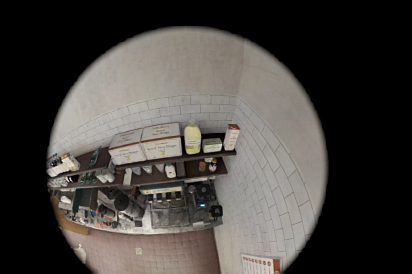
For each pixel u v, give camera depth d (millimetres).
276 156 458
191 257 1826
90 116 603
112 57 314
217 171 1122
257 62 335
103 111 621
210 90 661
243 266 722
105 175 916
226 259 1254
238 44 332
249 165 751
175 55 424
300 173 298
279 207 436
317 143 187
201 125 920
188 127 707
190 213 1557
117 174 1079
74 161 701
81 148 819
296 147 309
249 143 709
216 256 1805
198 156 846
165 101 699
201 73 549
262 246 529
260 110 504
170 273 1590
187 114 816
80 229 1631
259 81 408
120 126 781
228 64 482
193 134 711
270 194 525
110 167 1012
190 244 2003
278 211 441
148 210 1581
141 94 614
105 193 1291
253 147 669
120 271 1452
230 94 688
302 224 248
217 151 871
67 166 674
